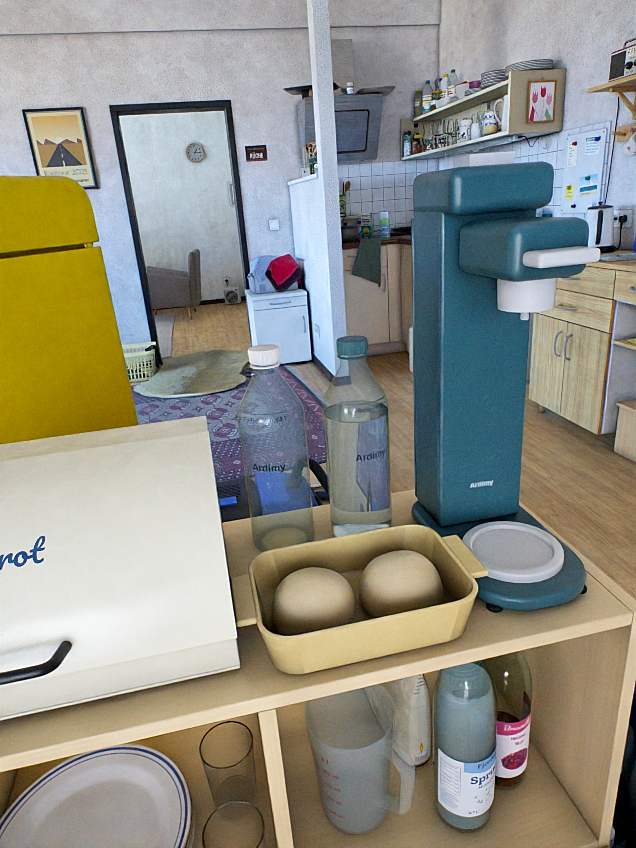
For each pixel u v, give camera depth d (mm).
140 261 4642
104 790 801
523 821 742
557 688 757
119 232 4549
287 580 595
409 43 4541
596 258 488
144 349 4792
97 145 4317
